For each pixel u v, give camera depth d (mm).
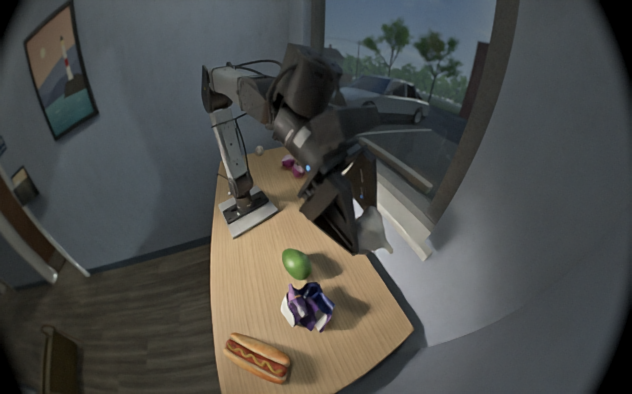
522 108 87
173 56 530
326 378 231
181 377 523
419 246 292
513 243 122
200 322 814
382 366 392
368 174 218
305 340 291
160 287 925
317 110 178
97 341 401
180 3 395
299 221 562
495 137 134
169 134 731
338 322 321
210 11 491
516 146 107
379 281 393
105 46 283
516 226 118
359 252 197
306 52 143
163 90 593
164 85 582
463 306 204
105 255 792
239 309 333
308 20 555
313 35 581
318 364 253
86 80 283
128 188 722
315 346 282
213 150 923
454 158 236
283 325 315
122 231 817
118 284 812
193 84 663
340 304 354
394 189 414
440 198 283
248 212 564
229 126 402
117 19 254
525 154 97
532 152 87
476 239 184
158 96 593
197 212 1099
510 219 127
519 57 67
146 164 732
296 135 197
